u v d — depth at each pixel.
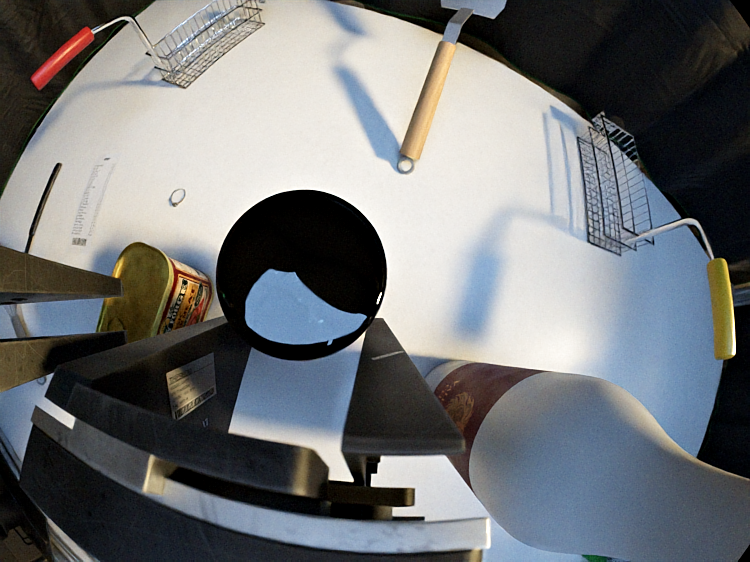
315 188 0.278
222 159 0.279
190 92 0.293
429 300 0.267
